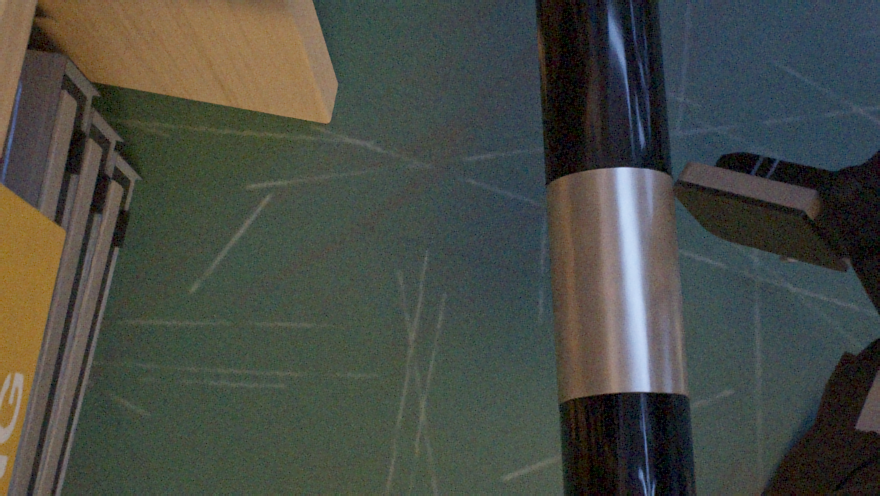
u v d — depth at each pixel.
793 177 0.350
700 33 0.562
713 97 0.558
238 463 0.543
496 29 0.564
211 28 0.468
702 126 0.557
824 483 0.301
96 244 0.522
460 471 0.540
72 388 0.523
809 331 0.545
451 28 0.564
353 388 0.546
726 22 0.562
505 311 0.548
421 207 0.555
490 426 0.543
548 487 0.539
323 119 0.553
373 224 0.554
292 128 0.560
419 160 0.557
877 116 0.556
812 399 0.542
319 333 0.549
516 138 0.558
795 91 0.558
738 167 0.360
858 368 0.310
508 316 0.548
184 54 0.502
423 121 0.559
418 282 0.551
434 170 0.557
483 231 0.553
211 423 0.545
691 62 0.560
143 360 0.549
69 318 0.503
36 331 0.243
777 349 0.544
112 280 0.553
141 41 0.497
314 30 0.486
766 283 0.548
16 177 0.431
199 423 0.545
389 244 0.553
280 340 0.549
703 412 0.542
